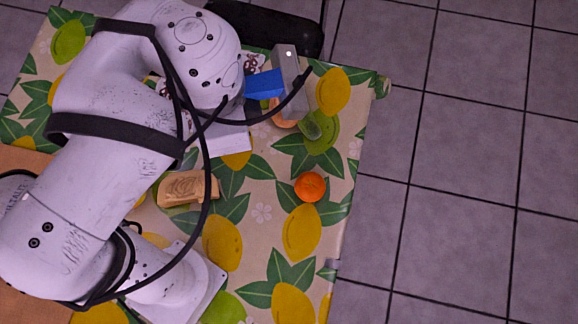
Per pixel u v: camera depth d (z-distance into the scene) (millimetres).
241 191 958
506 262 1639
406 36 1933
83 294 442
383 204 1709
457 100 1838
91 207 378
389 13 1969
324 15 1351
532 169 1745
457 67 1884
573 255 1645
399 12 1970
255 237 928
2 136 1003
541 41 1917
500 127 1800
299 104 521
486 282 1619
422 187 1728
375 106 1834
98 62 410
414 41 1925
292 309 884
